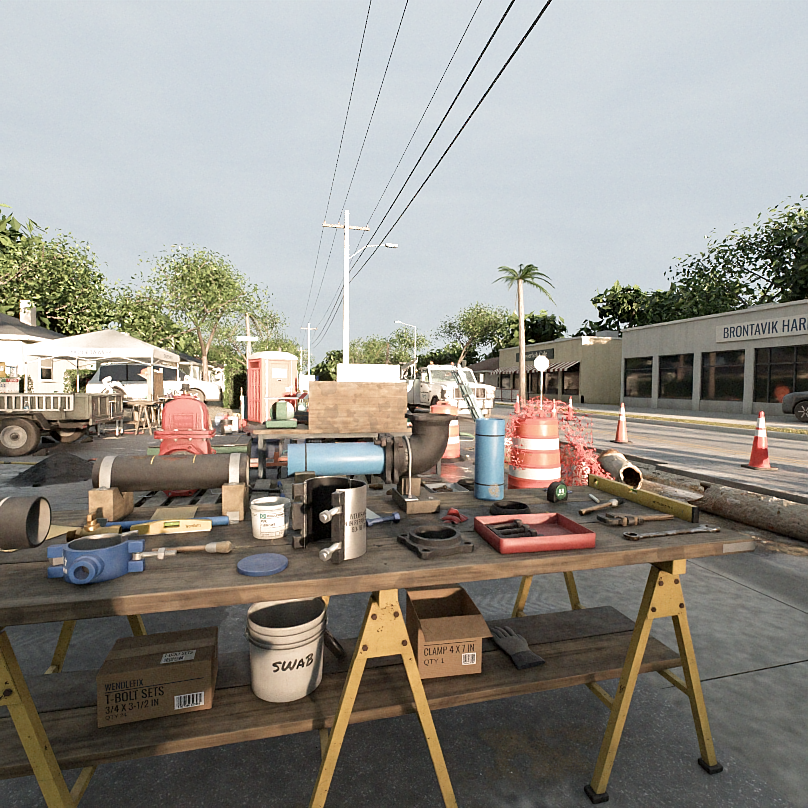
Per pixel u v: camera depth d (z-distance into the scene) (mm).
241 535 1403
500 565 1210
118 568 1088
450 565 1186
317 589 1094
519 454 4883
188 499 3217
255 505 1366
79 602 971
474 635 1416
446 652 1498
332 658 1594
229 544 1251
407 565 1183
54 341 12209
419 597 1689
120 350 12251
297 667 1373
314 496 1352
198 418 3387
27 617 948
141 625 1660
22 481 5579
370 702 1373
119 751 1180
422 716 1233
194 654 1351
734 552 1403
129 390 17196
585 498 1919
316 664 1427
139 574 1106
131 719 1275
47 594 994
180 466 1545
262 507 1357
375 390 4256
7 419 7564
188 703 1316
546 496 1948
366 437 4711
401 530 1470
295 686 1375
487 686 1452
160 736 1227
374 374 9560
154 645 1397
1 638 996
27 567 1136
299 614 1586
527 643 1671
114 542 1222
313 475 1588
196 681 1322
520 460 4871
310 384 4109
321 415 4143
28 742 1006
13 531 1023
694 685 1457
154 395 13021
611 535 1439
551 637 1742
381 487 3638
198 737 1228
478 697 1426
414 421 1741
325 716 1313
